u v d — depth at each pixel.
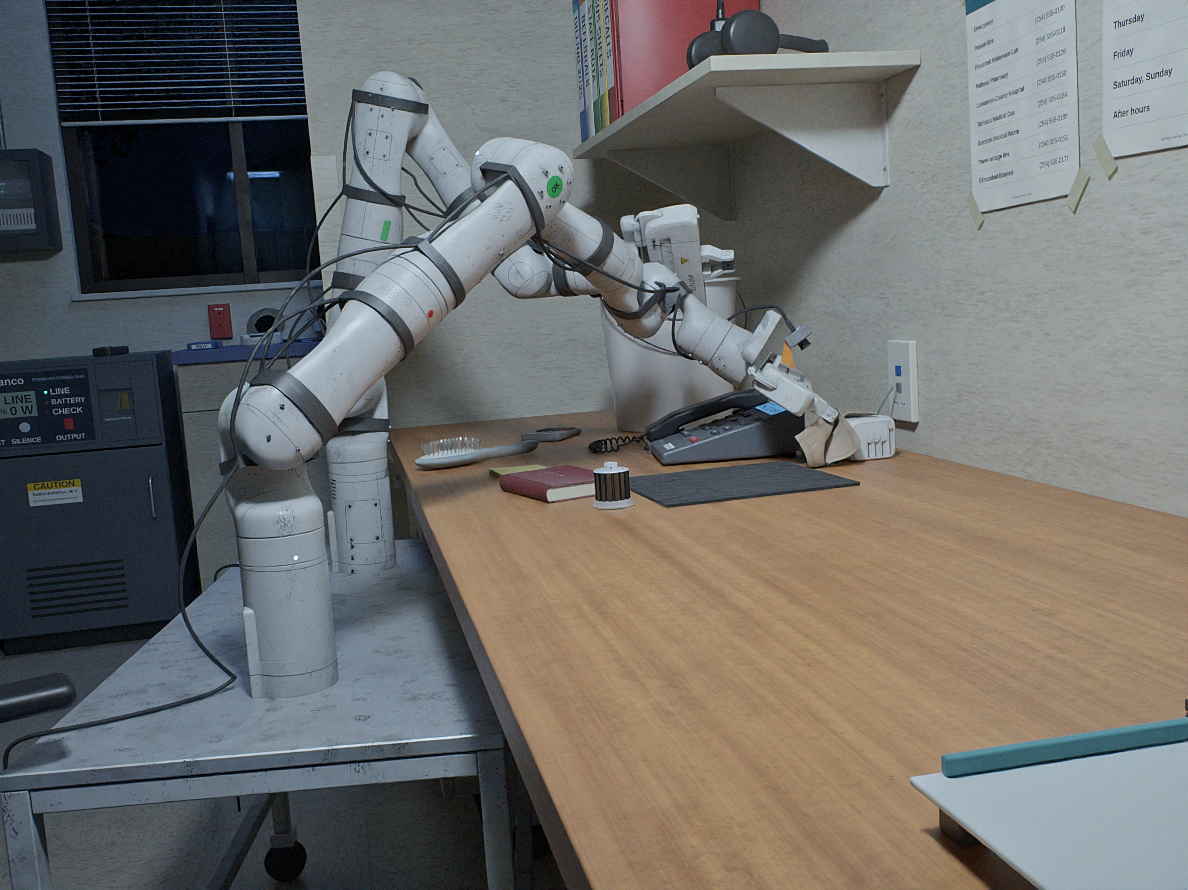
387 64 2.548
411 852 2.183
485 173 1.393
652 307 1.629
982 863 0.507
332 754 1.104
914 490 1.383
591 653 0.838
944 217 1.548
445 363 2.643
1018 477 1.423
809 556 1.088
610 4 2.033
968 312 1.511
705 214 2.514
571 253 1.432
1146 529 1.107
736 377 1.630
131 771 1.096
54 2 3.884
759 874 0.510
